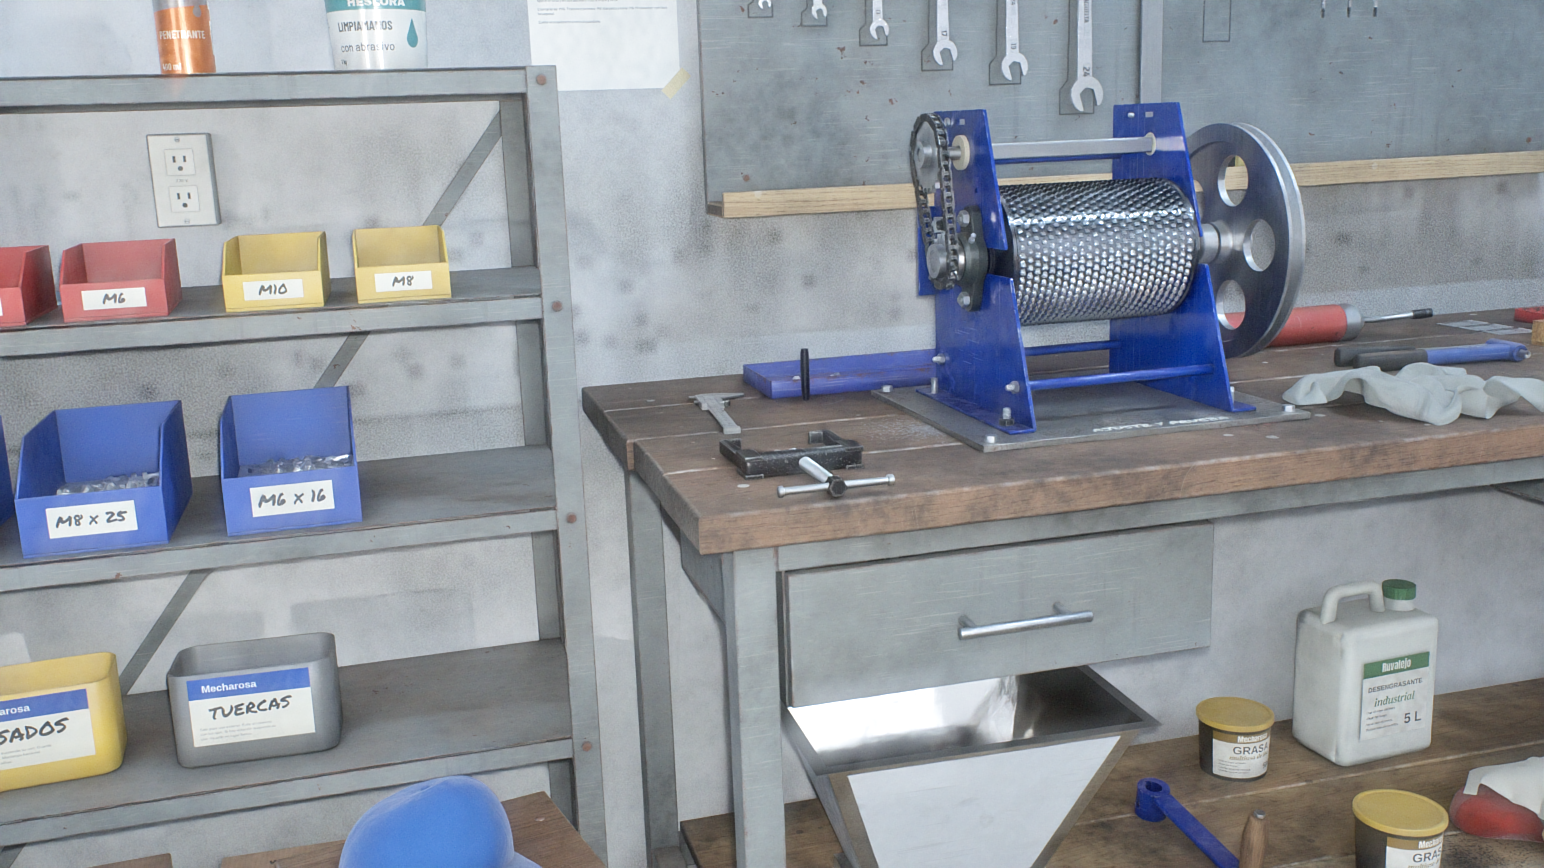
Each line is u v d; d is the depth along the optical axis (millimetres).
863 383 1918
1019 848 1851
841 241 2111
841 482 1370
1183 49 2172
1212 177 1791
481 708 1847
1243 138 1711
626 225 2018
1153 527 1538
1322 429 1593
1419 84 2299
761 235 2076
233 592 1966
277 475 1615
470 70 1621
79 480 1777
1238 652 2455
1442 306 2432
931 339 2182
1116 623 1537
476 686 1921
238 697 1694
